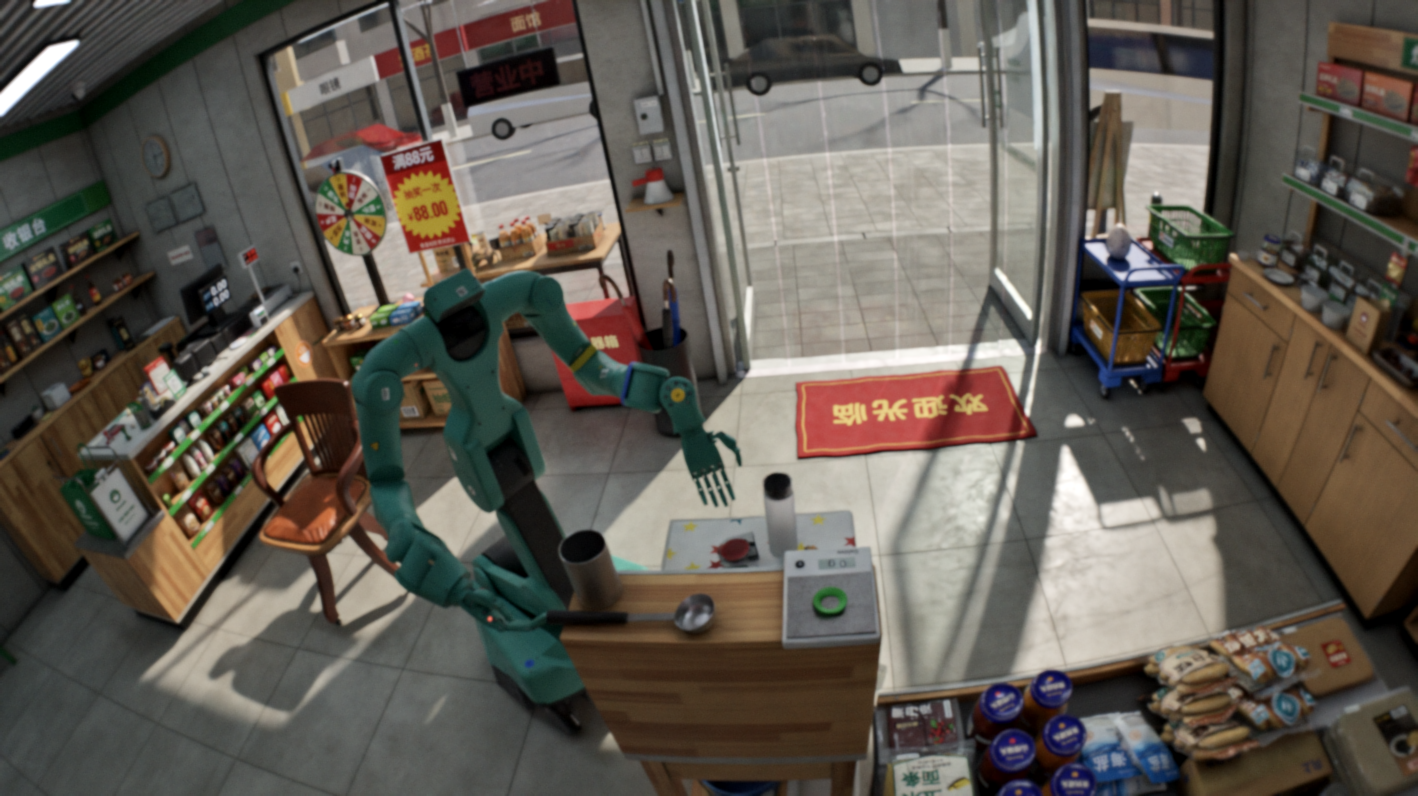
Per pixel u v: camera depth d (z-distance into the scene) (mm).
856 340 3739
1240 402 2162
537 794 1701
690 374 3111
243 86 3003
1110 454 2470
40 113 2758
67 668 2194
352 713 2018
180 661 2261
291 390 2464
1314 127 1794
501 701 2036
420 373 3429
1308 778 635
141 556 2230
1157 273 2474
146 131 3198
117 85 3012
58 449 2811
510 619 967
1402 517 1147
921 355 3469
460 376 1421
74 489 2136
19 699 1980
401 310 3314
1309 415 1667
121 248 3561
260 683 2152
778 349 3807
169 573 2379
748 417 3276
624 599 899
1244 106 2284
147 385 2823
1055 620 1869
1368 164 1510
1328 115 1644
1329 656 817
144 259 3765
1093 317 3106
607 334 3307
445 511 3023
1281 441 1853
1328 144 1705
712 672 849
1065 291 3038
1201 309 2615
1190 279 2350
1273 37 1898
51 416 2824
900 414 3049
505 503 1630
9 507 2415
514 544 1723
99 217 3423
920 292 4130
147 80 2988
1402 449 1165
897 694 1168
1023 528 2264
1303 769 653
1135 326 2993
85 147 3226
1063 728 905
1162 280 2385
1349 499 1419
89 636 2405
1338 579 1477
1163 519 2074
